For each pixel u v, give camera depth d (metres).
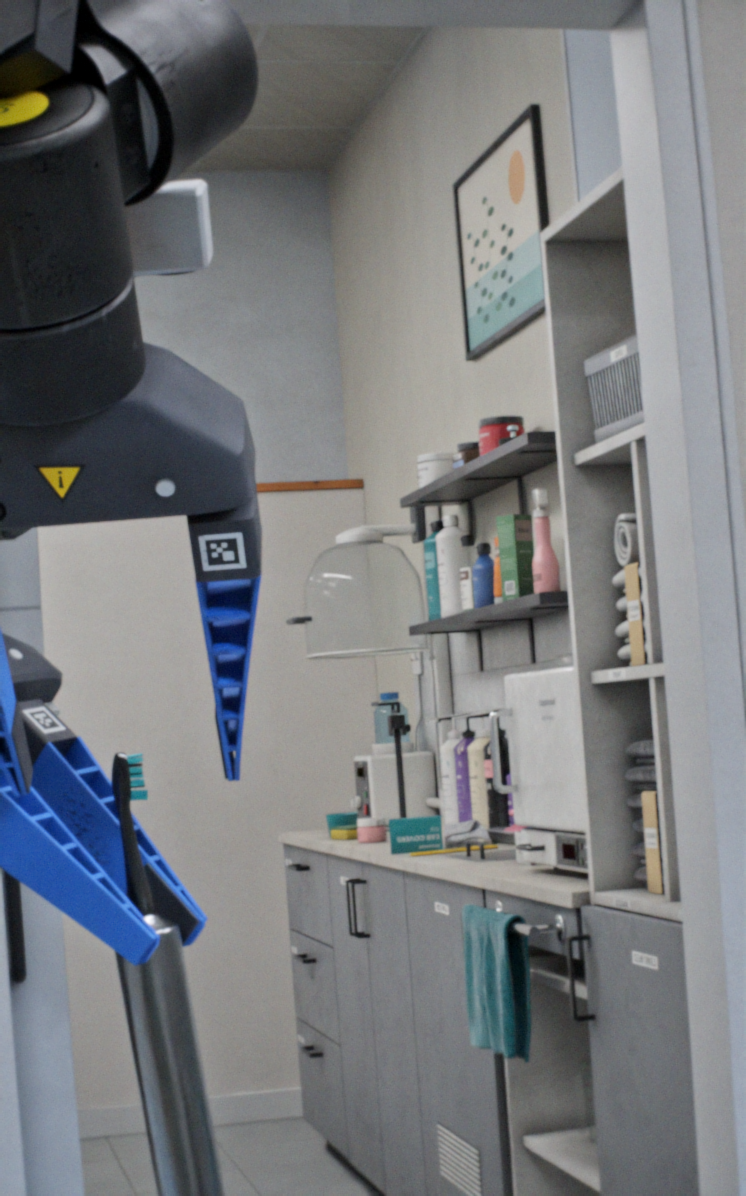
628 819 3.127
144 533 6.049
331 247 6.466
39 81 0.524
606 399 3.039
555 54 4.251
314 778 6.117
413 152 5.428
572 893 3.117
